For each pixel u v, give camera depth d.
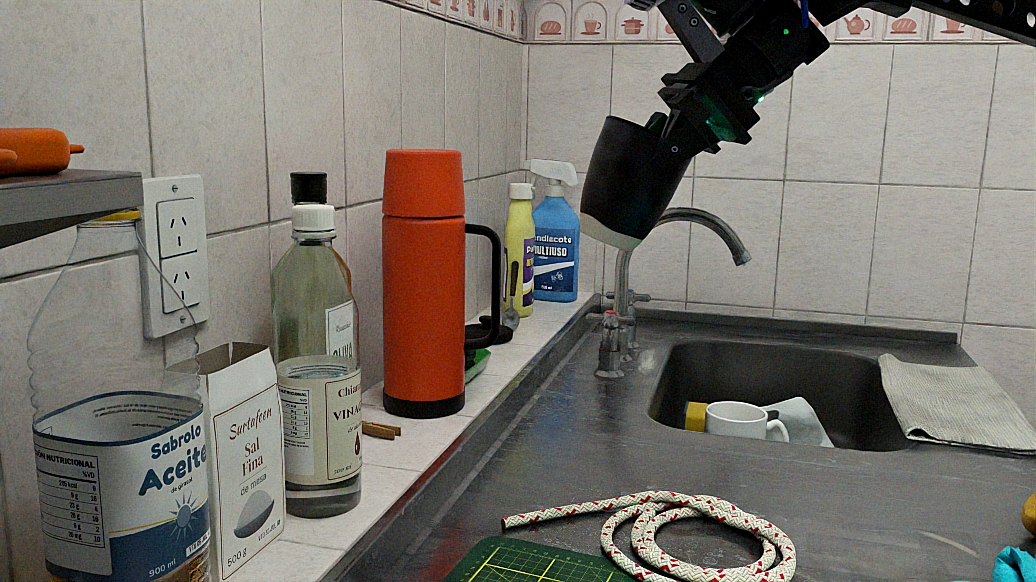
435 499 0.792
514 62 1.511
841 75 1.423
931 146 1.407
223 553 0.594
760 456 0.950
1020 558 0.638
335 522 0.690
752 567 0.697
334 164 0.898
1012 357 1.434
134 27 0.600
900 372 1.246
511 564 0.706
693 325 1.541
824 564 0.722
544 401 1.117
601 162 0.727
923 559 0.734
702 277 1.546
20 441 0.531
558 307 1.475
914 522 0.802
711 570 0.690
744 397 1.439
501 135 1.468
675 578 0.690
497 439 0.976
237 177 0.732
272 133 0.780
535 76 1.559
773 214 1.493
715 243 1.529
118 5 0.584
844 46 1.414
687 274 1.554
